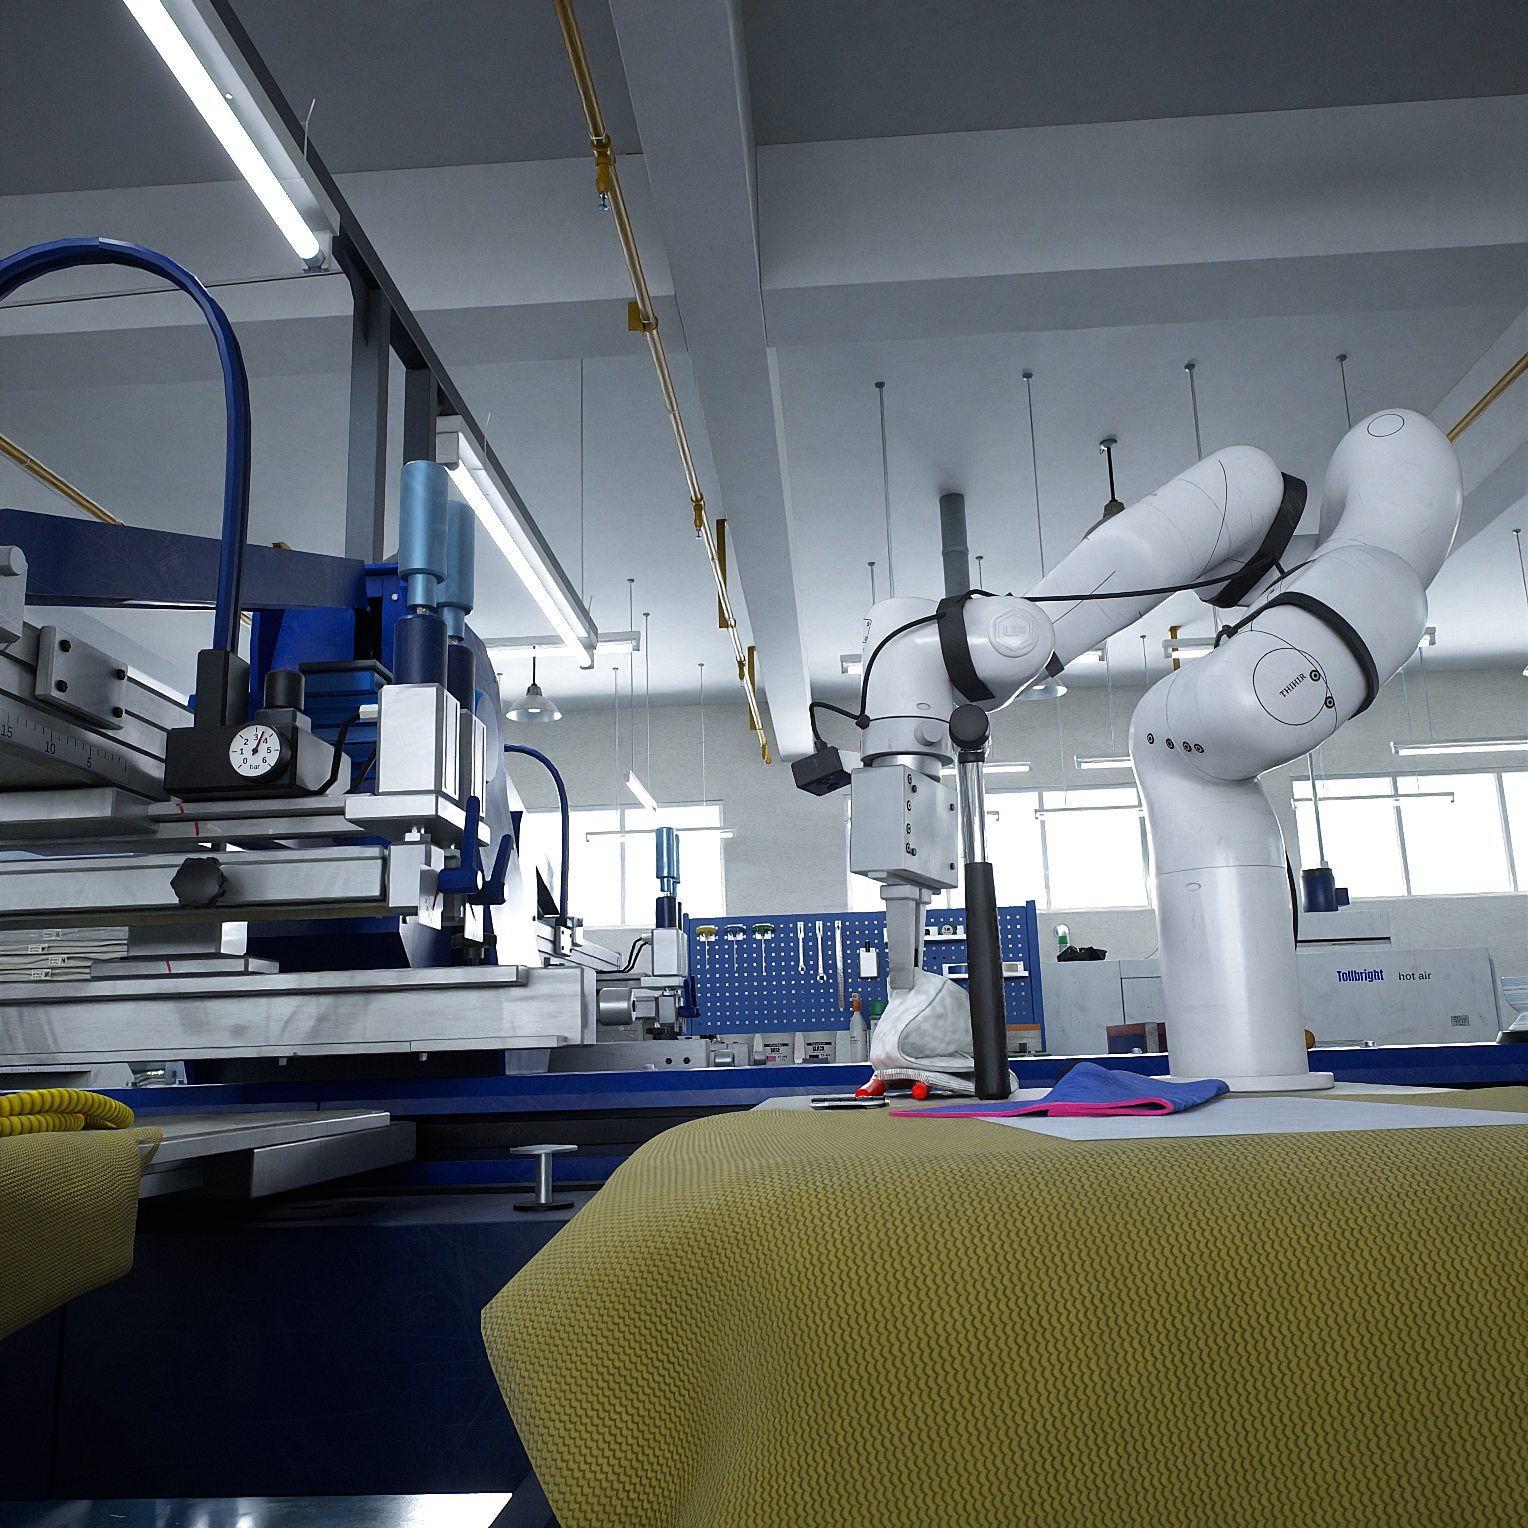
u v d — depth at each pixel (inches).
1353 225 180.69
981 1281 11.13
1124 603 44.58
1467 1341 10.62
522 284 186.18
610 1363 11.94
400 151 187.49
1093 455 291.49
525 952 71.50
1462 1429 10.41
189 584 46.43
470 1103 60.89
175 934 48.60
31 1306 23.31
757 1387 11.31
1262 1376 10.72
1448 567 368.91
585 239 187.04
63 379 201.59
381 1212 44.30
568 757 486.18
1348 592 36.32
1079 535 337.02
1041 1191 11.77
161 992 46.52
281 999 47.81
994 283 184.27
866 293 185.68
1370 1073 58.88
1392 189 181.43
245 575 50.93
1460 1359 10.57
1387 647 36.26
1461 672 473.51
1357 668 35.89
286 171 61.29
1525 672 394.11
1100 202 183.58
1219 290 187.79
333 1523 105.46
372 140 185.09
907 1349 10.86
